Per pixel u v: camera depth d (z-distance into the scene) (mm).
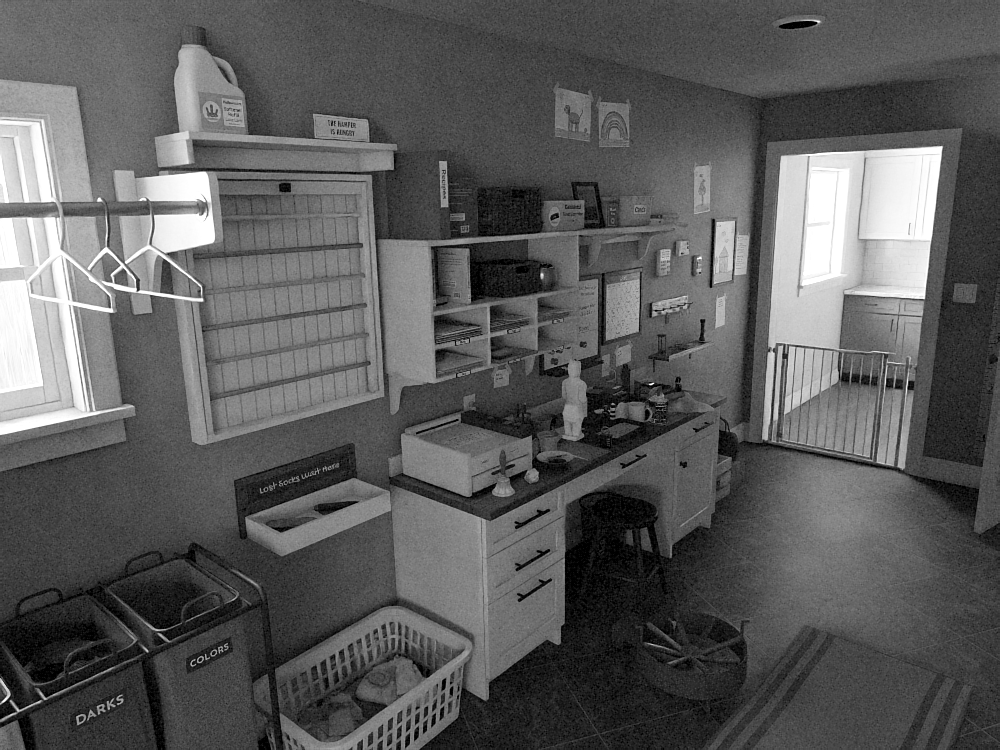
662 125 3896
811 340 6289
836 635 2939
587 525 3728
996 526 3886
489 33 2815
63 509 1880
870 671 2712
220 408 2162
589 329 3610
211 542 2213
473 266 2667
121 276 1909
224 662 1809
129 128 1874
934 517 4010
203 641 1757
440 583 2648
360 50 2377
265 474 2304
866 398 6412
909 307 6478
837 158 6150
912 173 6502
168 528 2103
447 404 2922
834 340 6800
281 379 2307
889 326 6616
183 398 2083
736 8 2534
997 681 2648
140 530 2041
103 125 1827
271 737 2441
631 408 3280
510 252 3089
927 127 4233
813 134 4657
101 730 1594
